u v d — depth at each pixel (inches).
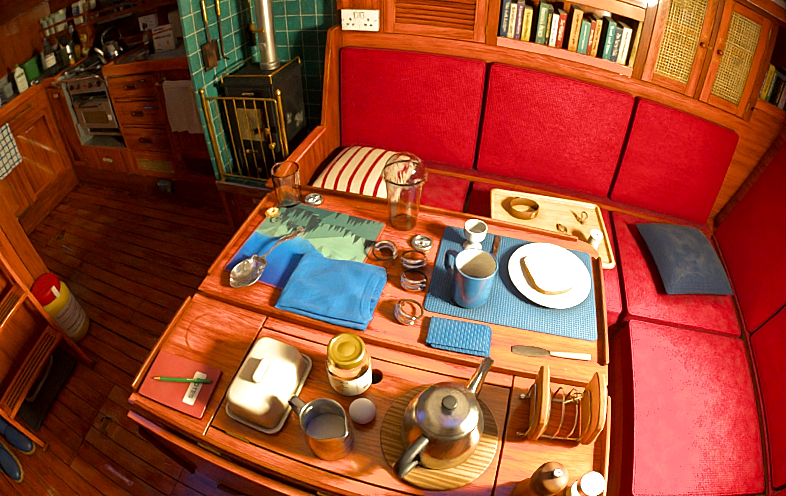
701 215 56.96
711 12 37.86
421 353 28.57
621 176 58.44
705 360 39.65
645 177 56.69
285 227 38.30
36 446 43.35
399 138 65.31
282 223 38.71
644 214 59.64
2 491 35.03
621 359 44.44
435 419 20.56
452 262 35.38
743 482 27.85
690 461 31.04
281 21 62.23
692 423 33.92
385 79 59.56
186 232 81.08
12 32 65.78
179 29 72.75
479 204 60.17
